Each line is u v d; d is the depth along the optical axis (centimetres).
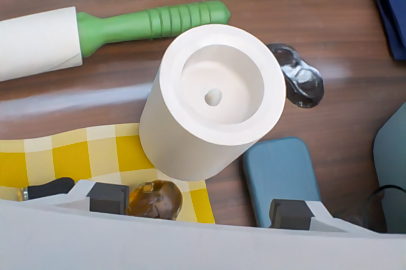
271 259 7.0
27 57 32.5
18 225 7.1
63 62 34.0
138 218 8.3
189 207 35.6
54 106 35.9
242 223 36.1
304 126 39.1
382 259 7.1
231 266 6.7
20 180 33.7
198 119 26.6
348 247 7.6
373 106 40.9
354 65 41.6
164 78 26.6
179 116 26.2
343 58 41.6
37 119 35.4
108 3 39.0
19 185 33.6
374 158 38.8
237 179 37.0
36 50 32.4
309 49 41.2
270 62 28.6
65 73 36.7
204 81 30.4
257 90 29.4
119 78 37.4
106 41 35.4
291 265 6.8
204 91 30.2
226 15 36.7
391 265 6.9
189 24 36.1
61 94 36.3
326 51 41.4
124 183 35.3
